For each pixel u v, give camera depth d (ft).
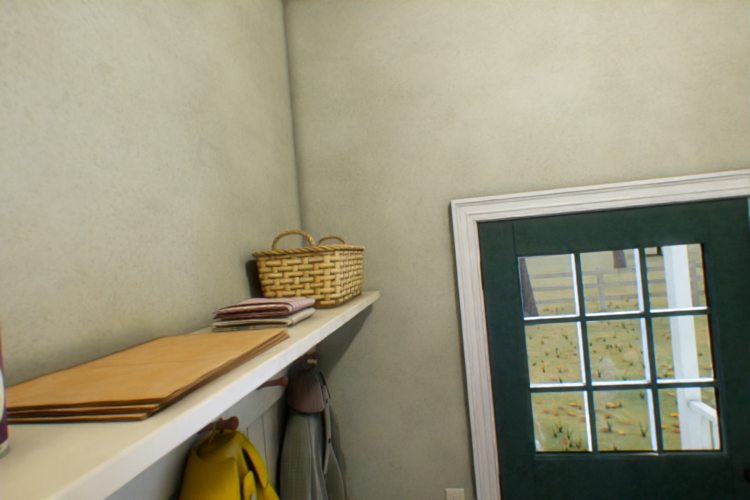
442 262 4.821
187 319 2.690
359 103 4.976
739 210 4.360
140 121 2.414
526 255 4.700
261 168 4.050
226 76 3.503
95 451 0.944
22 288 1.655
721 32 4.377
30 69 1.769
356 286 4.138
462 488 4.779
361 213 4.970
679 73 4.438
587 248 4.592
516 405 4.704
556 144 4.630
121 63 2.303
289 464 3.568
